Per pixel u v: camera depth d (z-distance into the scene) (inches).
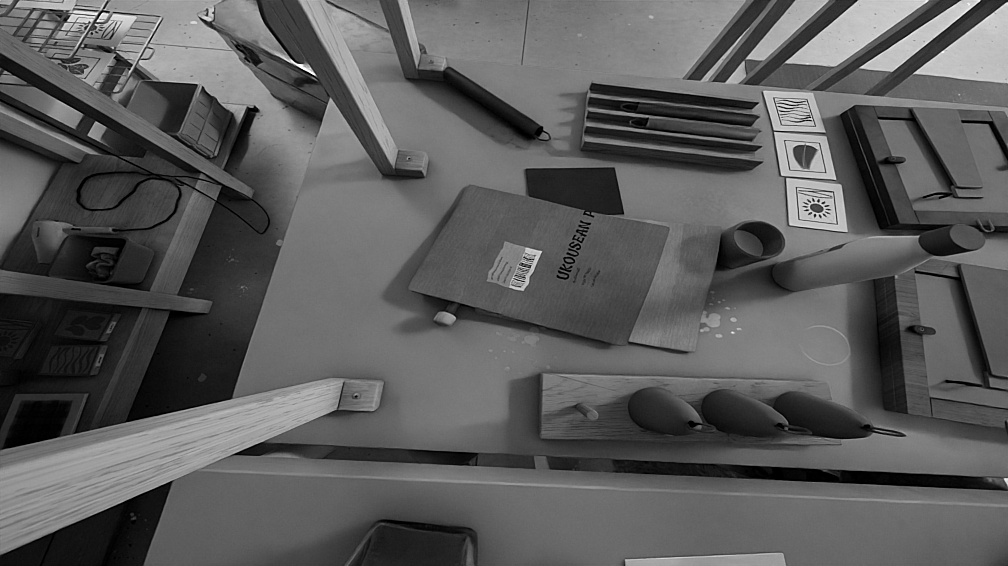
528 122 15.33
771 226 13.33
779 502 10.43
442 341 13.08
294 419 9.03
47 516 4.01
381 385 12.21
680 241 14.00
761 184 16.04
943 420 13.18
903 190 15.38
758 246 14.15
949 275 14.20
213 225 47.91
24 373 33.70
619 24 64.09
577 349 13.26
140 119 33.66
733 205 15.61
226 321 44.08
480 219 14.37
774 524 10.24
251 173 50.67
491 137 16.04
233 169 50.71
